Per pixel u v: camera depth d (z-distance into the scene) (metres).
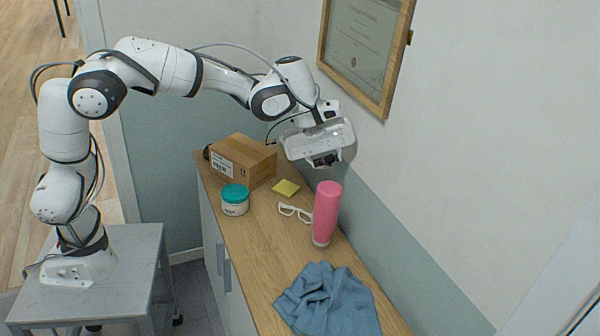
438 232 0.823
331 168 1.246
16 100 3.335
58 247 1.104
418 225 0.882
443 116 0.754
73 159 0.932
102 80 0.787
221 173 1.386
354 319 0.961
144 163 1.623
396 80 0.864
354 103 1.051
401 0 0.779
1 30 4.834
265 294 1.002
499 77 0.623
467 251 0.753
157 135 1.575
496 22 0.611
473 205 0.720
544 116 0.564
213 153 1.364
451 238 0.789
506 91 0.616
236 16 1.432
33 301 1.084
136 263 1.230
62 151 0.901
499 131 0.640
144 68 0.816
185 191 1.790
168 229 1.878
